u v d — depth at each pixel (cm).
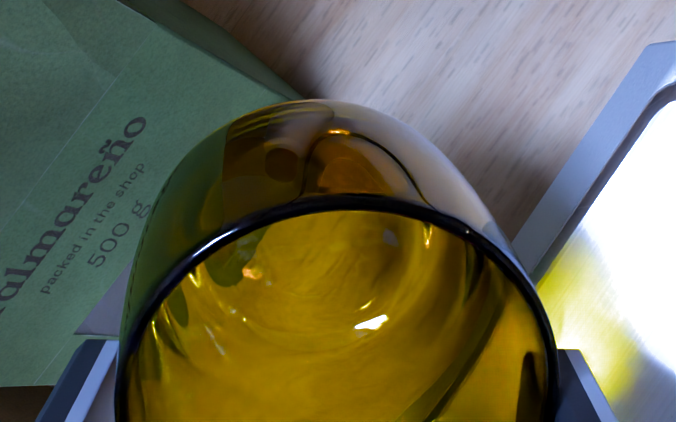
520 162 36.8
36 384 35.6
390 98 39.1
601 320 26.3
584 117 36.1
